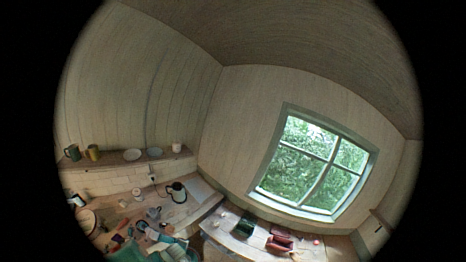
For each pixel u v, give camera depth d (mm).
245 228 442
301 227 331
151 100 392
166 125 578
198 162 1059
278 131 588
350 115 264
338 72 222
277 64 557
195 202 584
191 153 715
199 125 934
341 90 296
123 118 211
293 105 531
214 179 907
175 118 642
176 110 626
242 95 745
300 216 378
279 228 410
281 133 646
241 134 741
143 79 270
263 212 582
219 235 324
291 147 600
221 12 161
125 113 220
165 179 623
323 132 1250
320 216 287
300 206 467
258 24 226
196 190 745
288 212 456
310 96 461
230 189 790
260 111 663
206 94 861
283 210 488
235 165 765
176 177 770
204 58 624
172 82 492
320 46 172
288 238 267
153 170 489
